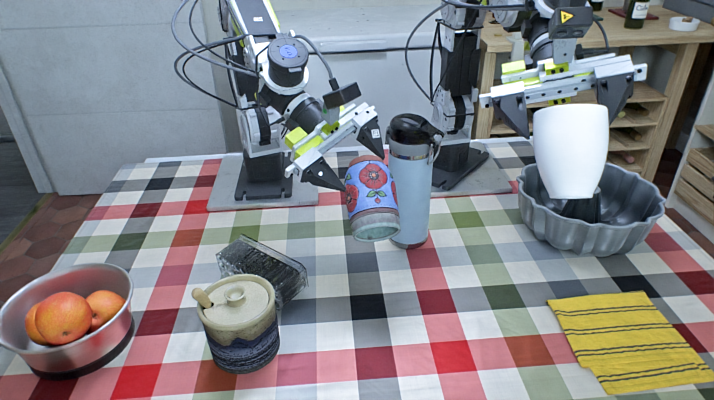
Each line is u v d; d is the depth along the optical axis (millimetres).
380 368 726
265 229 1030
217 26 2366
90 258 964
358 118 820
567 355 736
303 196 1112
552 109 573
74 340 692
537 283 870
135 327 808
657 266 899
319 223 1043
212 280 900
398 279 888
